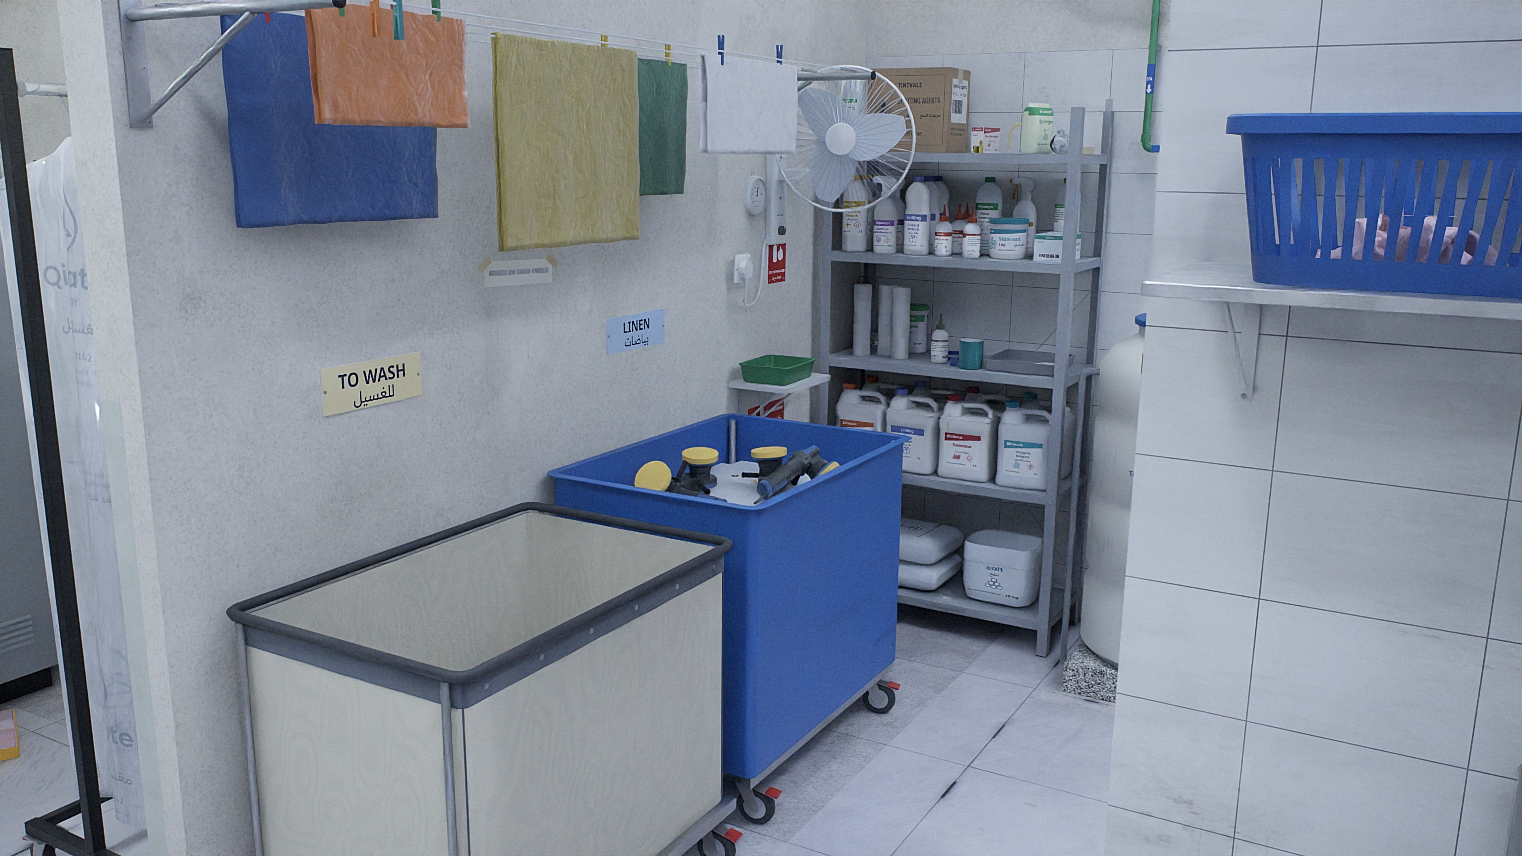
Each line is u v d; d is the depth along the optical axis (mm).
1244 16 1737
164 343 2226
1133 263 4203
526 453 3136
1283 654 1873
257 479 2435
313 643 2224
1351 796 1862
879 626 3611
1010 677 4028
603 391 3387
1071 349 4364
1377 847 1857
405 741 2182
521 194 2681
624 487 3031
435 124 2284
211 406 2325
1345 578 1809
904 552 4432
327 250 2517
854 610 3439
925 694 3893
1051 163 3874
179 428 2272
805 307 4360
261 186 2239
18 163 2410
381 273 2648
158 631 2305
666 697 2655
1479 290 1396
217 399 2335
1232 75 1759
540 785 2305
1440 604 1752
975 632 4406
